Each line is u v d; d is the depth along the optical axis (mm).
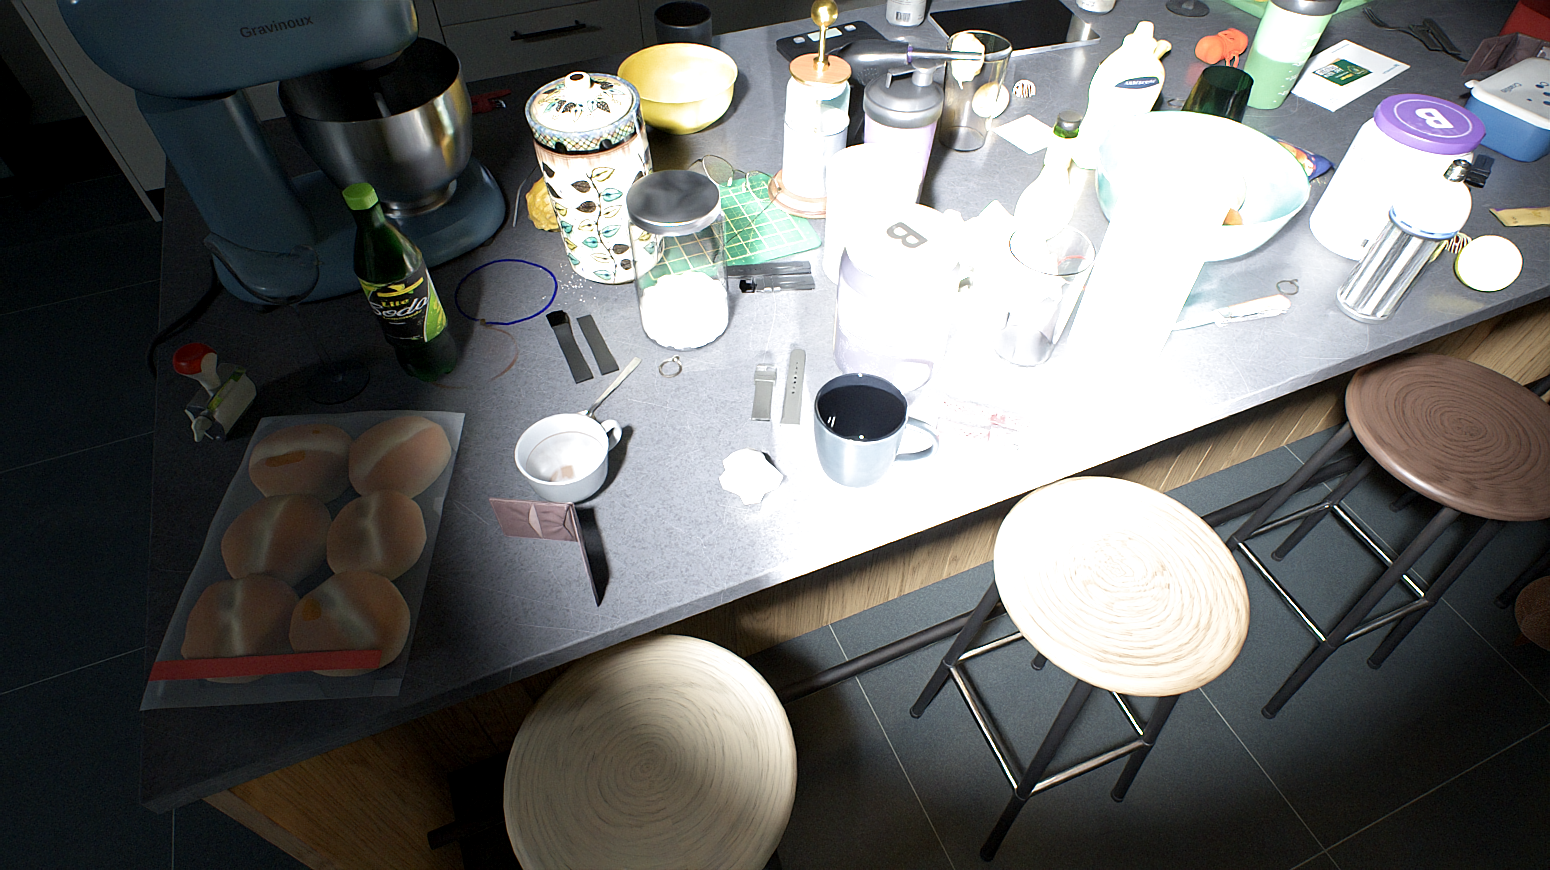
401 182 995
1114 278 870
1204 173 812
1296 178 1052
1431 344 2009
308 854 882
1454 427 1282
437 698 721
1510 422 1288
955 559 1796
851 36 1422
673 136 1261
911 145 1028
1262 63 1281
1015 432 905
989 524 1740
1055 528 1156
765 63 1403
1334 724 1652
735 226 1121
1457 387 1333
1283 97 1314
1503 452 1251
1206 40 1397
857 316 870
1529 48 1373
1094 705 1670
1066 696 1681
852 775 1579
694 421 910
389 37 916
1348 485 1625
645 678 1014
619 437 852
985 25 1479
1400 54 1448
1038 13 1511
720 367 961
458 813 1529
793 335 995
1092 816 1538
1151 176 806
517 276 1056
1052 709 1664
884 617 1786
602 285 1047
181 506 833
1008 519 1165
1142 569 1119
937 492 854
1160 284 848
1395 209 939
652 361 965
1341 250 1092
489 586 781
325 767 981
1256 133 1101
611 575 789
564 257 1080
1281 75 1279
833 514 836
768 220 1130
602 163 900
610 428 833
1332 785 1578
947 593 1824
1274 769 1596
